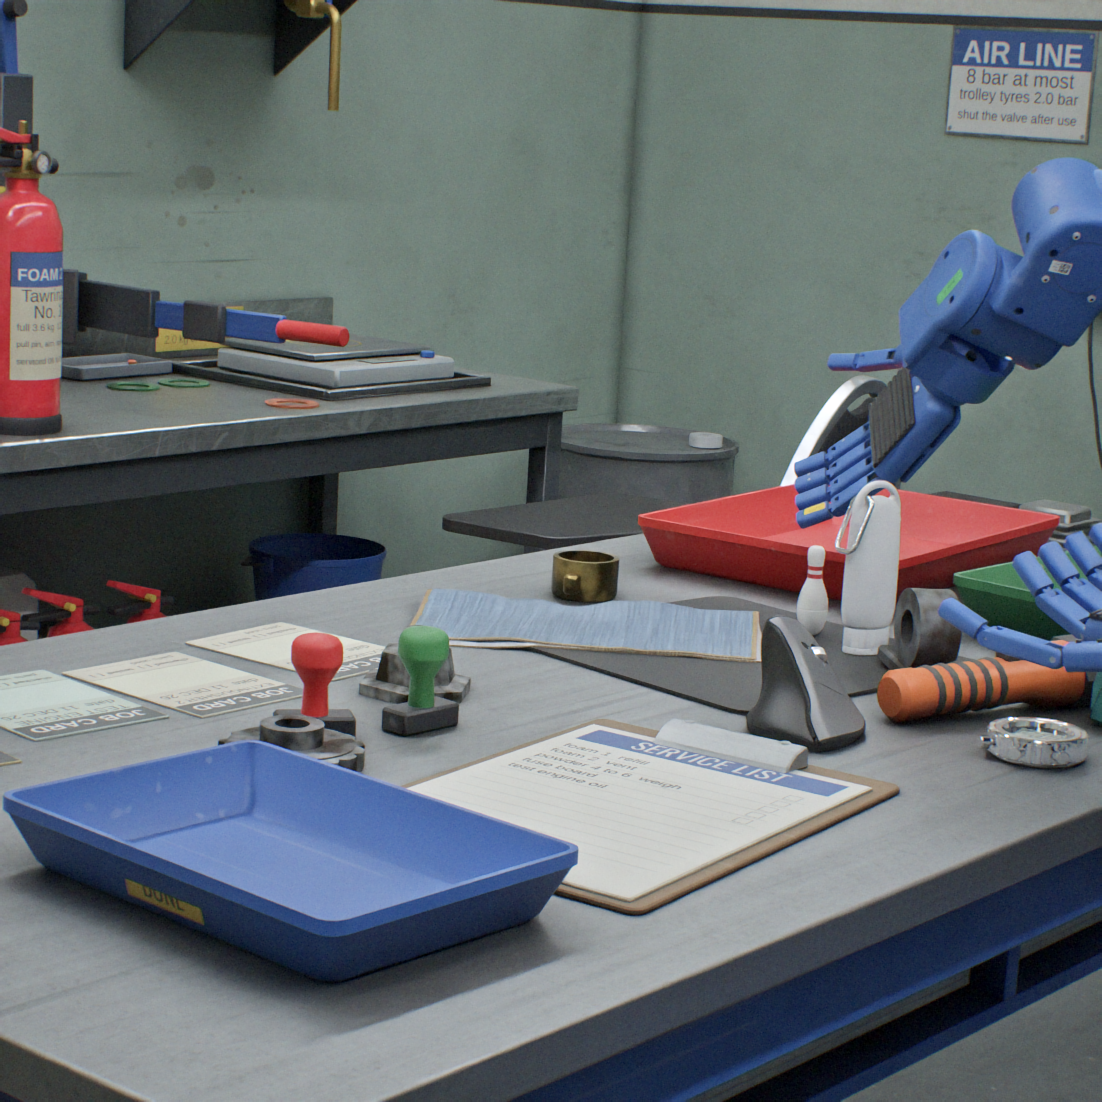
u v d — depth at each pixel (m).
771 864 1.418
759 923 1.318
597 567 2.075
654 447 4.808
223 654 1.833
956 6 4.623
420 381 4.049
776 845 1.441
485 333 4.884
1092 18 4.451
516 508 3.464
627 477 4.669
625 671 1.838
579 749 1.610
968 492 4.726
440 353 4.792
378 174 4.578
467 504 4.929
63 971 1.195
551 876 1.285
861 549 1.911
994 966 1.645
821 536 2.419
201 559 4.399
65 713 1.642
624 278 5.194
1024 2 4.533
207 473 3.585
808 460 2.087
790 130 4.889
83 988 1.175
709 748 1.614
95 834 1.278
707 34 4.990
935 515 2.435
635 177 5.147
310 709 1.614
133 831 1.389
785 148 4.902
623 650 1.897
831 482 2.057
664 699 1.775
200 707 1.676
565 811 1.475
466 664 1.844
